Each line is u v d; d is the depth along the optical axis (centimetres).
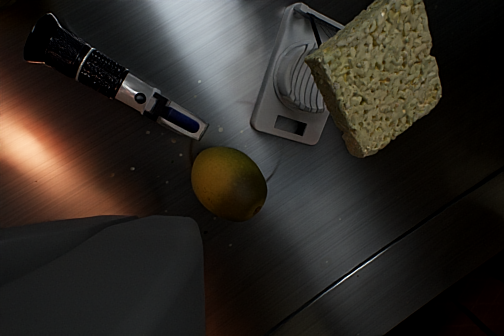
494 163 46.0
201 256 6.2
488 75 38.9
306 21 27.0
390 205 42.0
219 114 28.8
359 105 17.3
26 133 24.2
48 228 7.4
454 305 214.1
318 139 32.2
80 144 25.7
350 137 18.5
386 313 50.7
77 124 25.1
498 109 41.8
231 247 35.3
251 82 28.7
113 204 28.6
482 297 222.6
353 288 45.5
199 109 27.9
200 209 32.0
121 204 28.8
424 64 17.7
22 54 22.3
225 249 35.1
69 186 26.7
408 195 42.5
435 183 43.4
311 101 28.5
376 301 48.6
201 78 27.0
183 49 25.6
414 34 16.6
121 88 22.3
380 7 15.6
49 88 23.6
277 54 27.2
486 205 48.6
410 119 18.9
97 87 22.0
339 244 41.5
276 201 35.1
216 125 29.1
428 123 38.6
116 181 27.9
